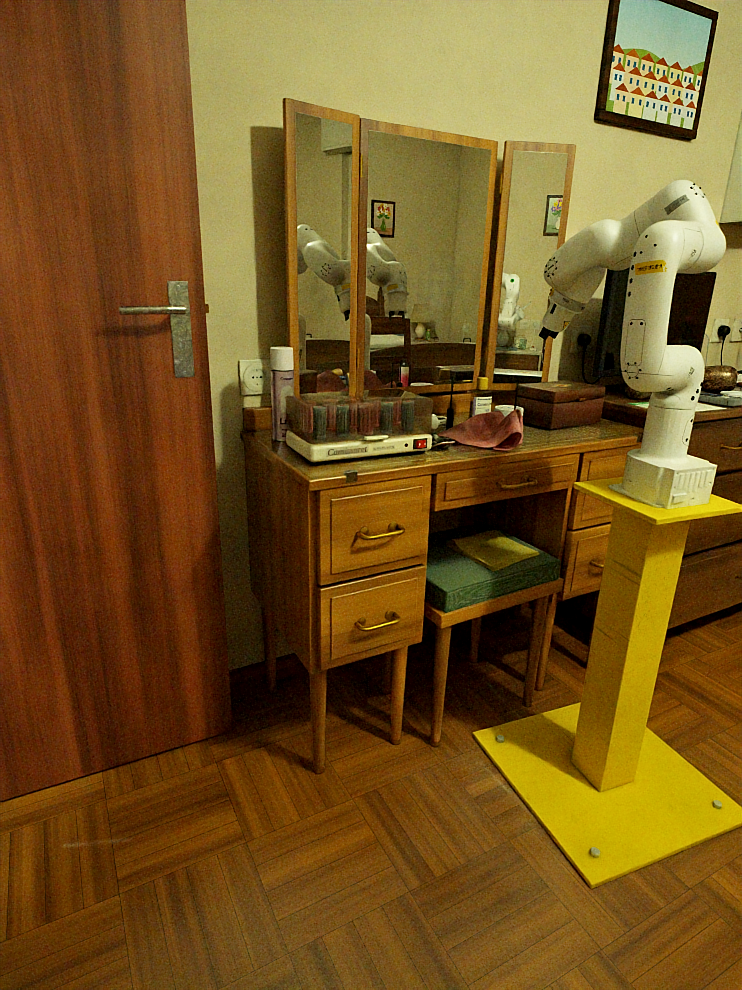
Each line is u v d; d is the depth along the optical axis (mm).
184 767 1389
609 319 1677
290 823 1251
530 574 1430
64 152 987
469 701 1636
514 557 1459
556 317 1260
